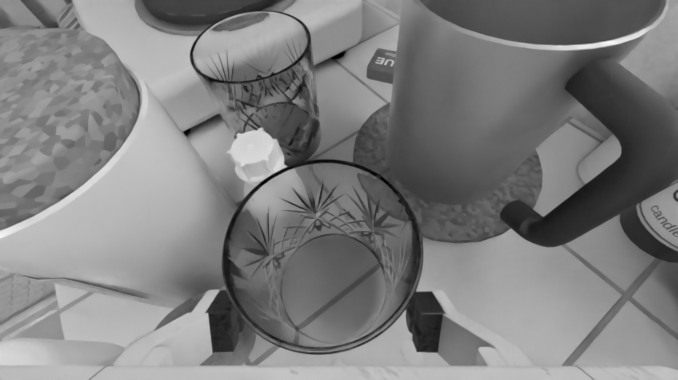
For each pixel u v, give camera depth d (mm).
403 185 214
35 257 94
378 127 249
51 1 990
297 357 170
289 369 70
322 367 71
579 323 170
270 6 254
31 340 100
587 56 98
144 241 117
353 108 274
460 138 145
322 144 254
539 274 186
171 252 134
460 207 205
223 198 171
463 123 136
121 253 113
